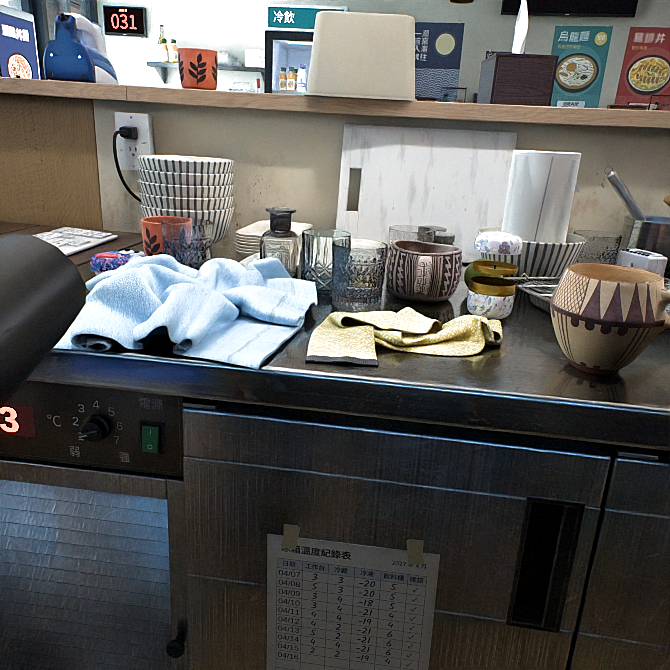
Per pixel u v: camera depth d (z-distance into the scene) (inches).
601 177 48.98
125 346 26.56
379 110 48.20
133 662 33.83
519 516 26.70
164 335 28.90
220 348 26.89
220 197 46.23
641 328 25.06
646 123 45.96
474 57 188.09
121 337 26.52
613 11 176.53
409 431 26.35
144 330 26.29
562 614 27.88
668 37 179.72
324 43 46.81
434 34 187.56
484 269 33.34
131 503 30.51
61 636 34.08
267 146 51.80
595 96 186.89
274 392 25.93
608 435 24.46
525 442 25.99
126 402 28.55
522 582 29.22
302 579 29.29
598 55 183.44
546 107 46.52
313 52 47.26
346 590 29.14
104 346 26.36
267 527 28.73
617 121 46.17
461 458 26.21
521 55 51.22
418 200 49.74
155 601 32.33
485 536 27.25
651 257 41.46
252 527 28.85
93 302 28.34
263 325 30.38
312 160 51.65
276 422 26.90
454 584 28.27
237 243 46.27
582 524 26.39
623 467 25.31
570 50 184.00
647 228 45.14
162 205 44.89
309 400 25.82
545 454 25.61
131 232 55.55
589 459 25.40
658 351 30.69
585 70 185.10
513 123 48.61
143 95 50.37
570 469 25.66
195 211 44.98
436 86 191.98
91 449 29.65
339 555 28.57
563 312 26.34
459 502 26.89
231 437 27.46
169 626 32.84
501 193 48.90
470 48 187.48
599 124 46.39
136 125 51.39
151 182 44.85
